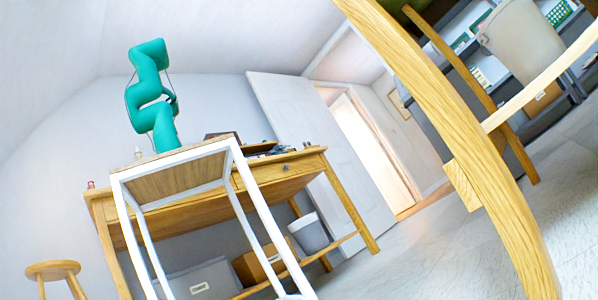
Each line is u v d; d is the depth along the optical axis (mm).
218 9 1839
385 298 707
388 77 4422
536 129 1652
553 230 389
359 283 1074
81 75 1371
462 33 1780
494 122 318
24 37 622
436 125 284
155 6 1472
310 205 2296
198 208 1179
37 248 784
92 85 1543
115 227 847
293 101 2767
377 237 2355
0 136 692
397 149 3887
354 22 334
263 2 2017
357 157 2970
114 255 740
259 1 1985
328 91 4091
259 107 2614
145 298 1116
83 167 1248
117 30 1416
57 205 1008
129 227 550
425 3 1024
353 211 1680
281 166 1544
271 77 2773
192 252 1471
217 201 1233
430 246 993
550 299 193
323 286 1441
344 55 3404
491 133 592
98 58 1476
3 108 659
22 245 707
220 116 2243
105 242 741
